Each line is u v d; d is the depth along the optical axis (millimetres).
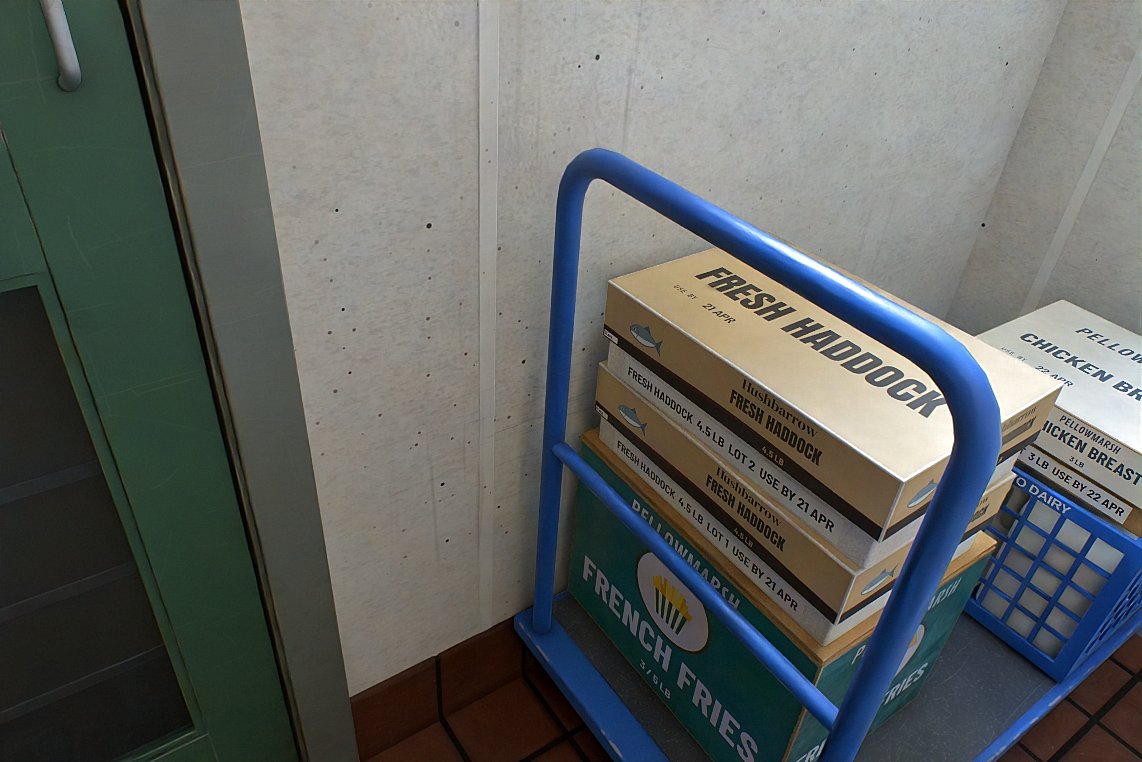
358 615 1070
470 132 798
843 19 1021
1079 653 1142
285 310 767
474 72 768
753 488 841
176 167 649
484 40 755
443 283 873
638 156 941
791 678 747
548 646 1185
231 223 695
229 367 764
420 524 1049
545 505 1053
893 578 825
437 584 1133
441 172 802
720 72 947
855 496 731
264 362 782
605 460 1057
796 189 1143
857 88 1106
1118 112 1282
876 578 794
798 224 1188
